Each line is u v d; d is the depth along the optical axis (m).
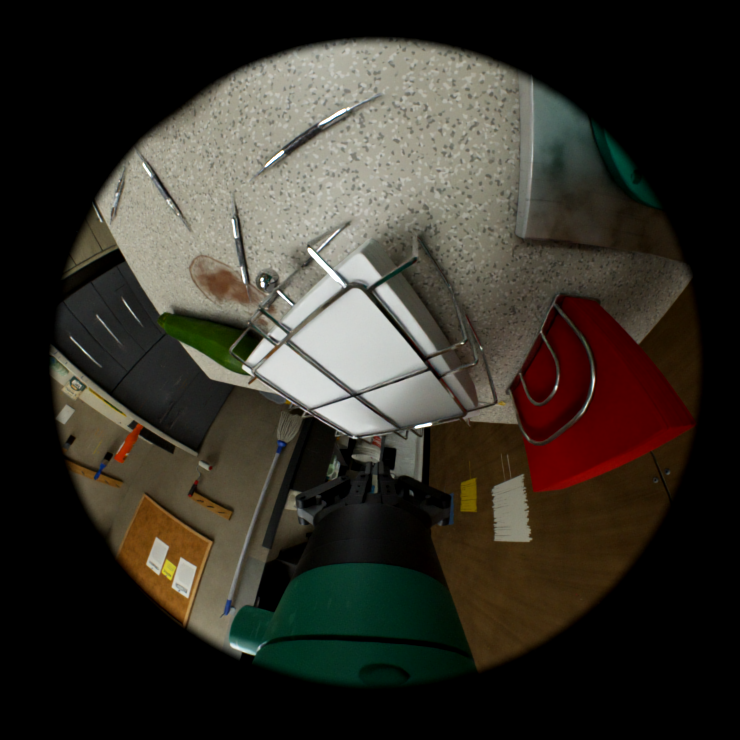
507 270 0.128
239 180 0.100
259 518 0.918
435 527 0.813
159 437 0.886
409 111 0.066
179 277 0.171
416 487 0.153
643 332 0.122
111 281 0.491
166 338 0.874
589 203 0.067
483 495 0.490
